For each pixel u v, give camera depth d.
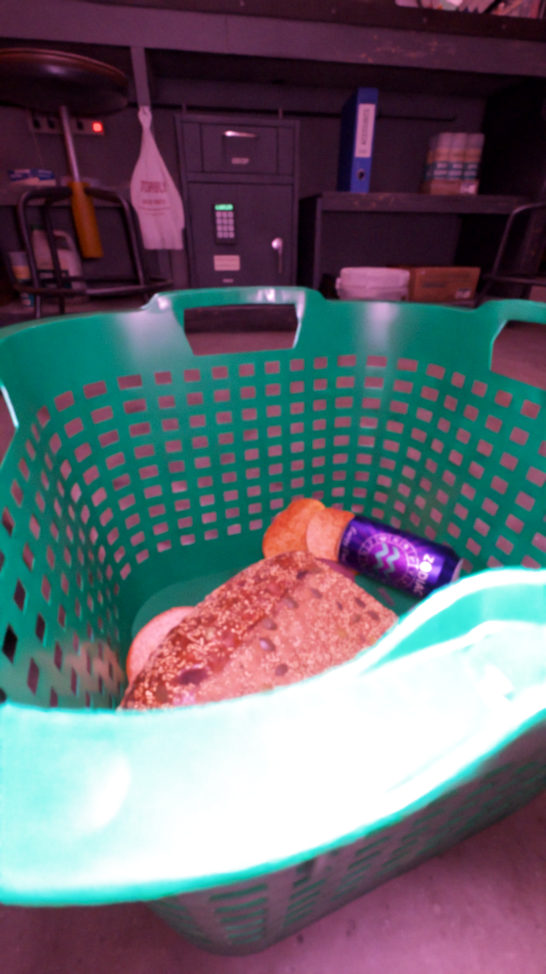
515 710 0.051
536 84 1.771
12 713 0.061
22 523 0.215
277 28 1.323
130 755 0.056
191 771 0.054
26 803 0.051
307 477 0.504
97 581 0.347
